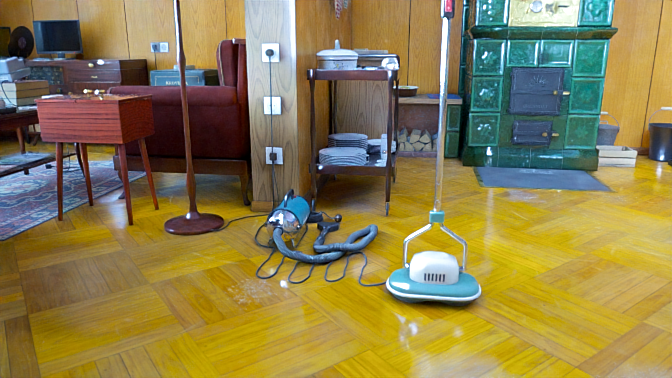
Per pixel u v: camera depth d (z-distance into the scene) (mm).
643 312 1565
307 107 2643
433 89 4140
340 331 1472
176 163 2680
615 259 1970
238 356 1350
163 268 1900
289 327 1494
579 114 3383
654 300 1640
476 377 1259
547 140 3435
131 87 2625
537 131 3433
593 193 2893
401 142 3948
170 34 4389
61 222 2413
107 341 1416
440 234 2251
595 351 1363
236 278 1817
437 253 1664
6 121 2613
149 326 1496
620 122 3961
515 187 3015
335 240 2183
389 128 2383
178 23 2120
